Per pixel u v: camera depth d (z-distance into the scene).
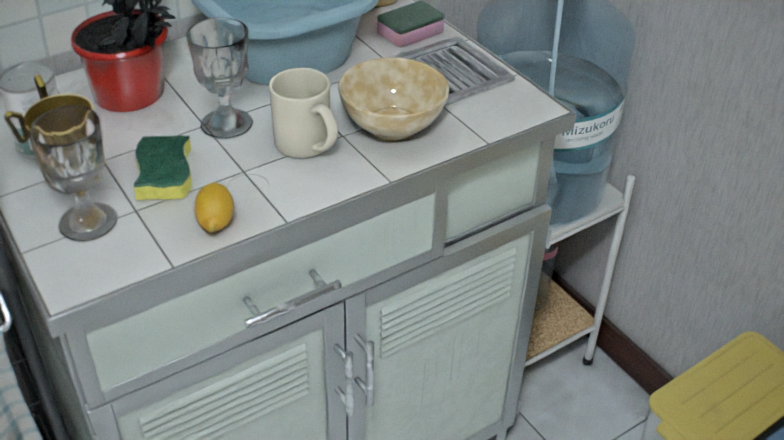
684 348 1.857
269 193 1.192
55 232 1.127
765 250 1.581
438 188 1.276
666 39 1.614
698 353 1.824
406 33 1.468
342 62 1.423
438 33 1.512
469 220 1.394
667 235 1.789
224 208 1.111
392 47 1.479
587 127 1.544
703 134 1.617
